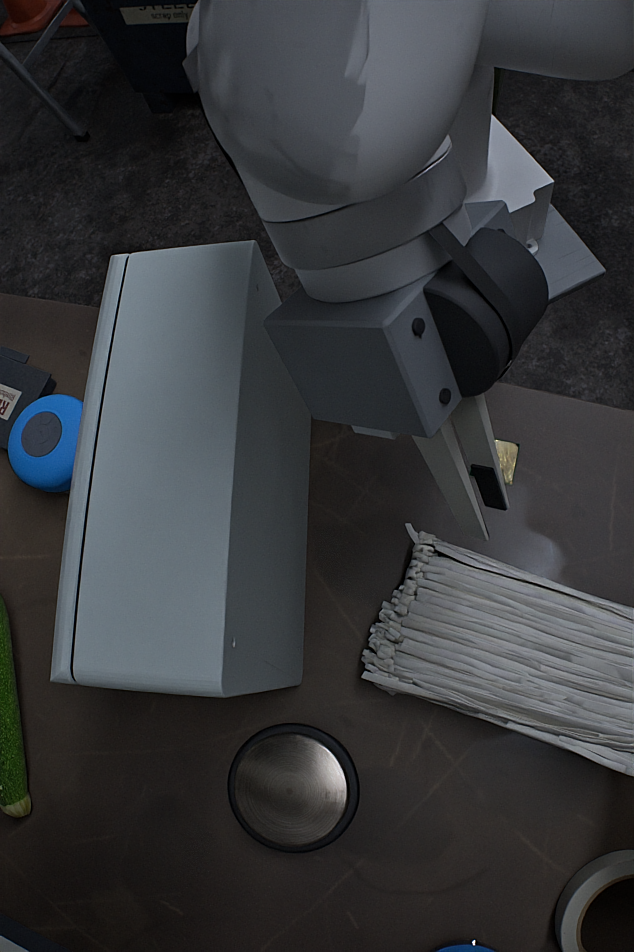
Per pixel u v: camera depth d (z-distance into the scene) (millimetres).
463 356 234
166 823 455
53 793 473
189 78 176
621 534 476
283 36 134
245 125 152
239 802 419
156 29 1585
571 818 416
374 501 514
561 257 534
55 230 1848
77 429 516
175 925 427
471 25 141
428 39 138
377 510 511
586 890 377
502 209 254
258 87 142
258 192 217
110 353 353
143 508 319
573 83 1755
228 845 444
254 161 161
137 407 338
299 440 490
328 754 422
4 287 1808
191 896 434
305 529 506
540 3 286
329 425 539
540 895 401
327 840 407
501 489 338
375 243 212
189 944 421
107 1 1505
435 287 221
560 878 403
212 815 453
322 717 467
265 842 412
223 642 293
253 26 133
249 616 339
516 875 409
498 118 1742
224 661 293
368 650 438
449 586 432
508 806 426
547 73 328
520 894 404
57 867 452
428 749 448
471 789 434
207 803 456
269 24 132
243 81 143
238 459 327
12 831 466
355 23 132
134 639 299
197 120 1908
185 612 299
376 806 440
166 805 459
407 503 509
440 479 316
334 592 495
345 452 530
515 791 429
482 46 318
